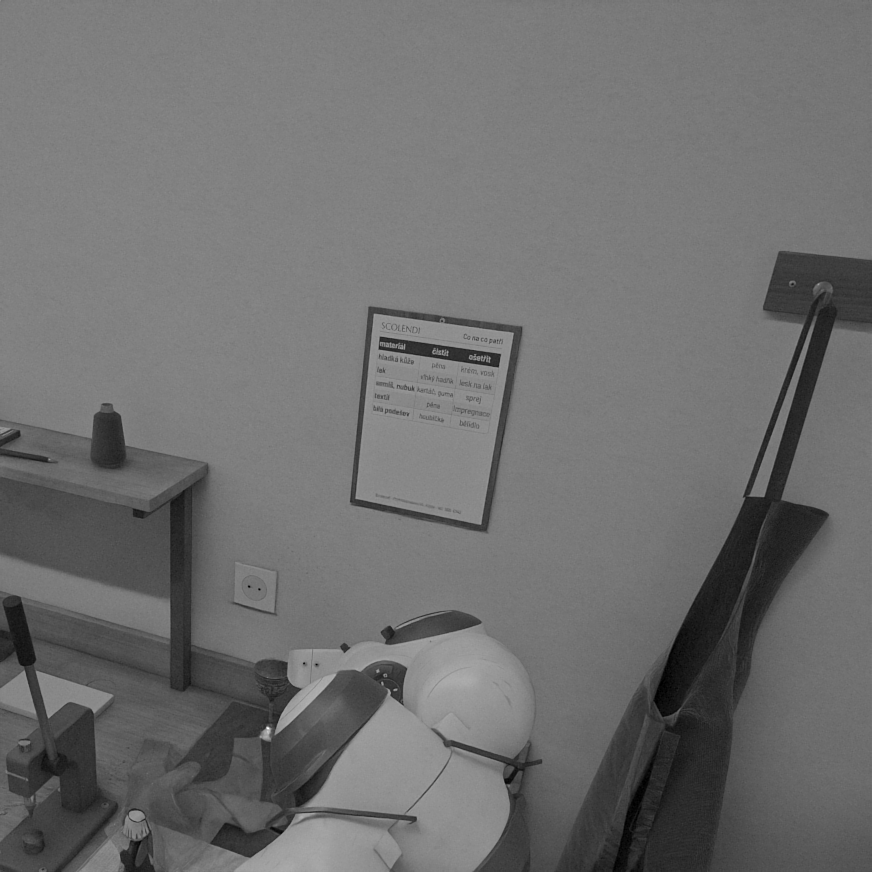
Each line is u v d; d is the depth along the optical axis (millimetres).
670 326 1299
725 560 1339
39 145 1574
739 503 1358
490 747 741
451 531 1559
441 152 1326
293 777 696
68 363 1732
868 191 1148
